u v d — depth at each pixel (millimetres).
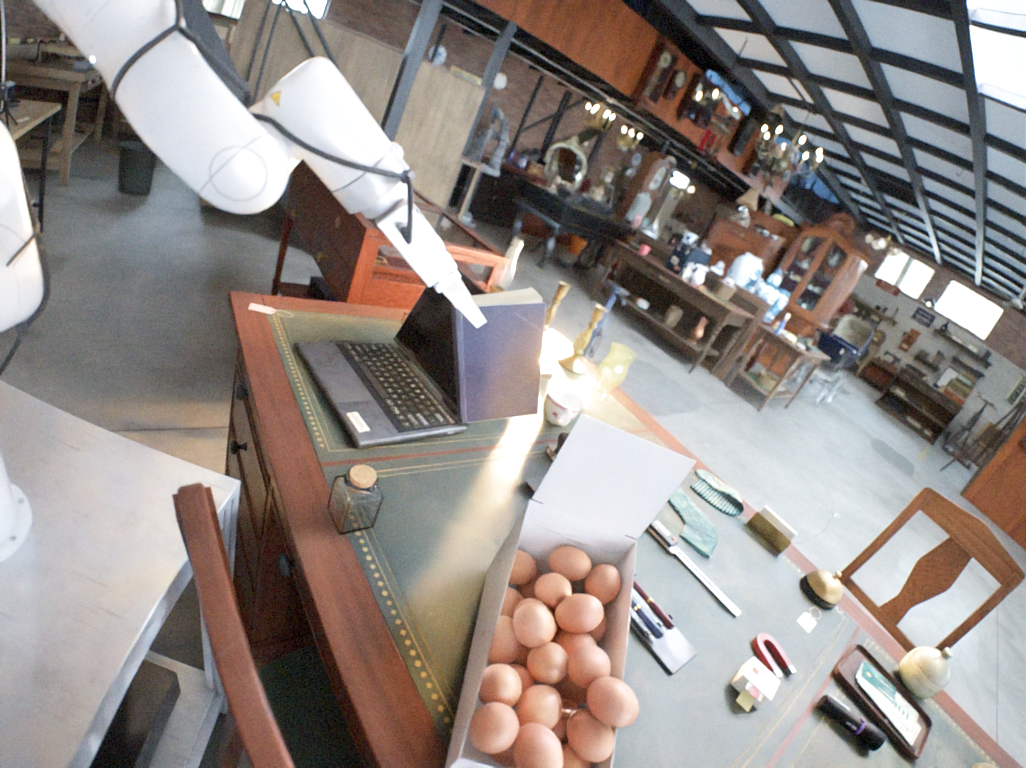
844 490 3615
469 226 6489
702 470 1136
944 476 5781
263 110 369
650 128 7887
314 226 1758
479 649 477
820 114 5158
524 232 7834
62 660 308
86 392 1453
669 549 808
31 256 313
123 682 348
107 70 274
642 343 4848
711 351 4775
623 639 496
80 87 2626
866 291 10480
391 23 5338
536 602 527
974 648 2237
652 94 5671
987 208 4741
